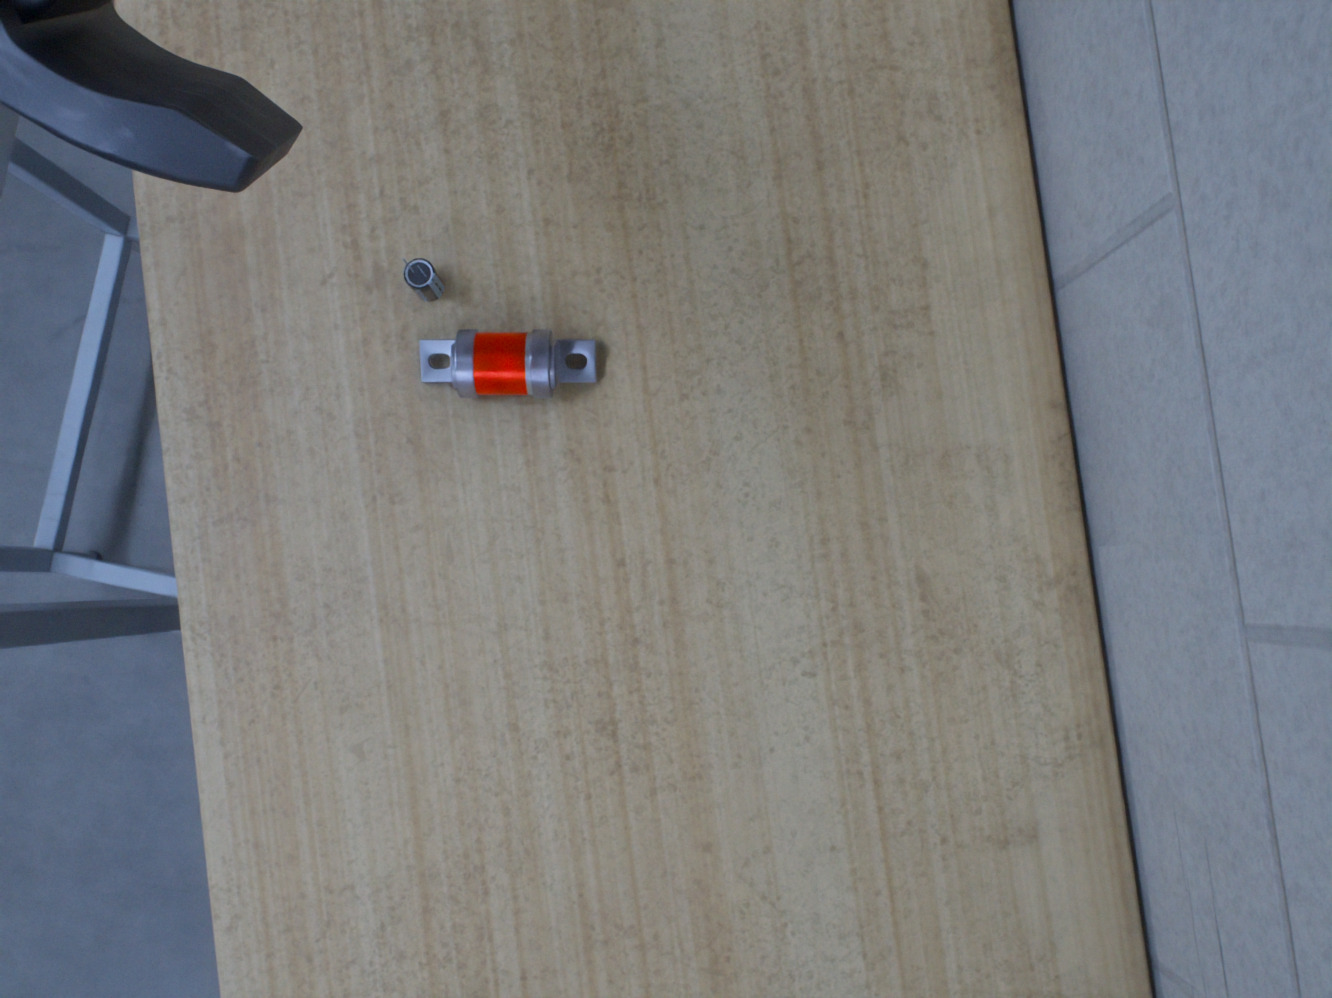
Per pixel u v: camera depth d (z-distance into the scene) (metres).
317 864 0.672
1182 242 0.536
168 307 0.687
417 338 0.687
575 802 0.674
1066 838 0.675
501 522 0.682
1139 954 0.672
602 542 0.682
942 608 0.681
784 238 0.692
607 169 0.693
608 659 0.678
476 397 0.665
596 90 0.695
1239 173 0.481
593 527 0.682
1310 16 0.421
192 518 0.681
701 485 0.684
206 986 1.510
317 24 0.696
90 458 1.544
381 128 0.694
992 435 0.686
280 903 0.670
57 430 1.545
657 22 0.698
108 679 1.529
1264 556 0.499
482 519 0.682
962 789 0.676
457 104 0.695
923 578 0.682
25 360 1.550
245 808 0.673
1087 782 0.676
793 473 0.685
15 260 1.557
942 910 0.672
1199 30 0.498
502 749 0.676
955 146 0.695
